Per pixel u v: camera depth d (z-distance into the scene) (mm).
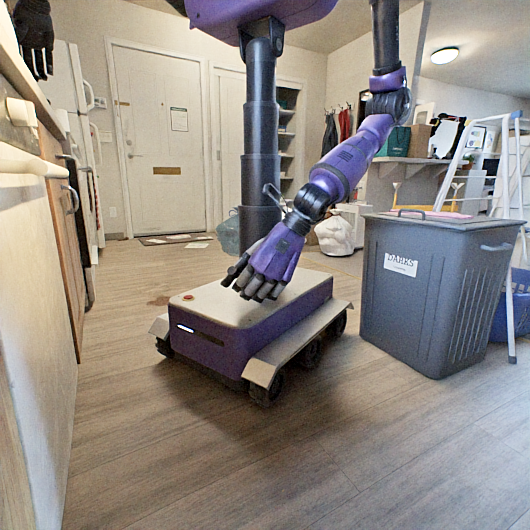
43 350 535
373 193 3282
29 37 1235
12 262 424
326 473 750
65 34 2992
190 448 815
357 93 3976
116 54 3208
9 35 655
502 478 755
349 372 1142
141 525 642
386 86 961
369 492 708
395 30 887
